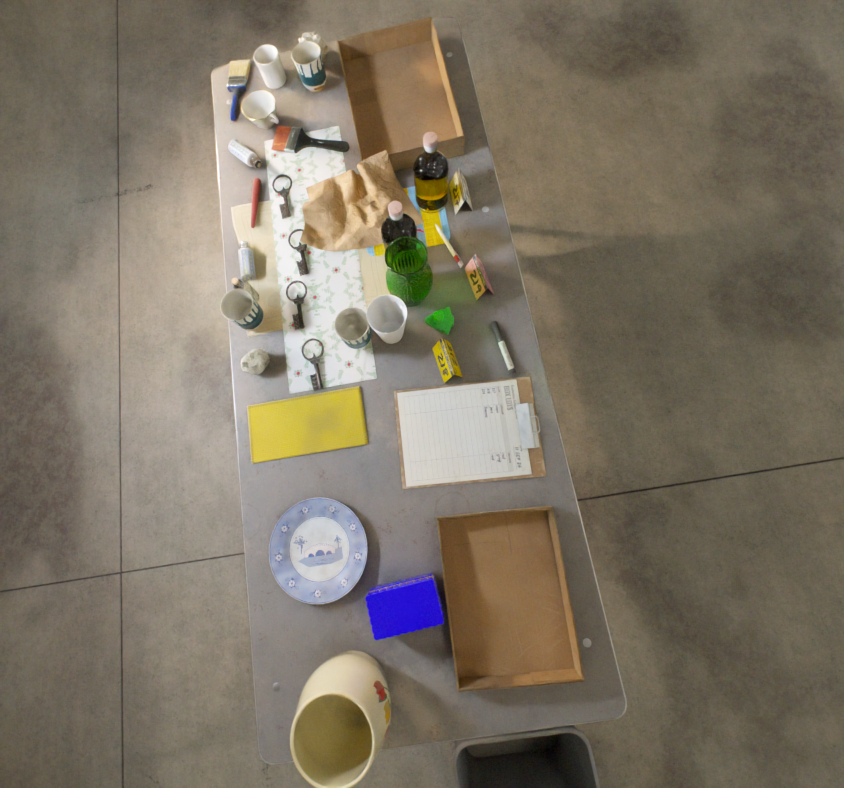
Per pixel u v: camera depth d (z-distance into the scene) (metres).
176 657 1.628
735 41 2.009
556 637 0.876
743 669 1.462
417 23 1.186
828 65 1.939
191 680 1.606
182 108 2.209
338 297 1.088
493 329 1.023
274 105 1.193
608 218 1.869
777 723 1.420
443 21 1.254
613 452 1.654
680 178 1.881
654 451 1.642
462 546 0.930
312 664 0.908
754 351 1.691
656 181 1.888
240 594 1.658
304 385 1.045
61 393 1.914
